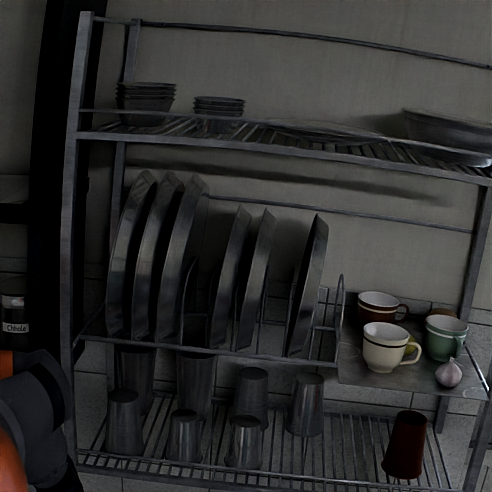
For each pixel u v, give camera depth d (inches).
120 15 40.42
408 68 44.36
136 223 38.25
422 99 45.49
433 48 43.76
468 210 49.59
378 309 47.62
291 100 44.82
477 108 46.02
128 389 44.94
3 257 47.56
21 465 19.90
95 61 40.76
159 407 51.59
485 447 44.75
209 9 41.07
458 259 51.32
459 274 51.88
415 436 47.64
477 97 45.64
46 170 36.67
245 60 43.14
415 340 46.63
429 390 42.92
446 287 52.30
